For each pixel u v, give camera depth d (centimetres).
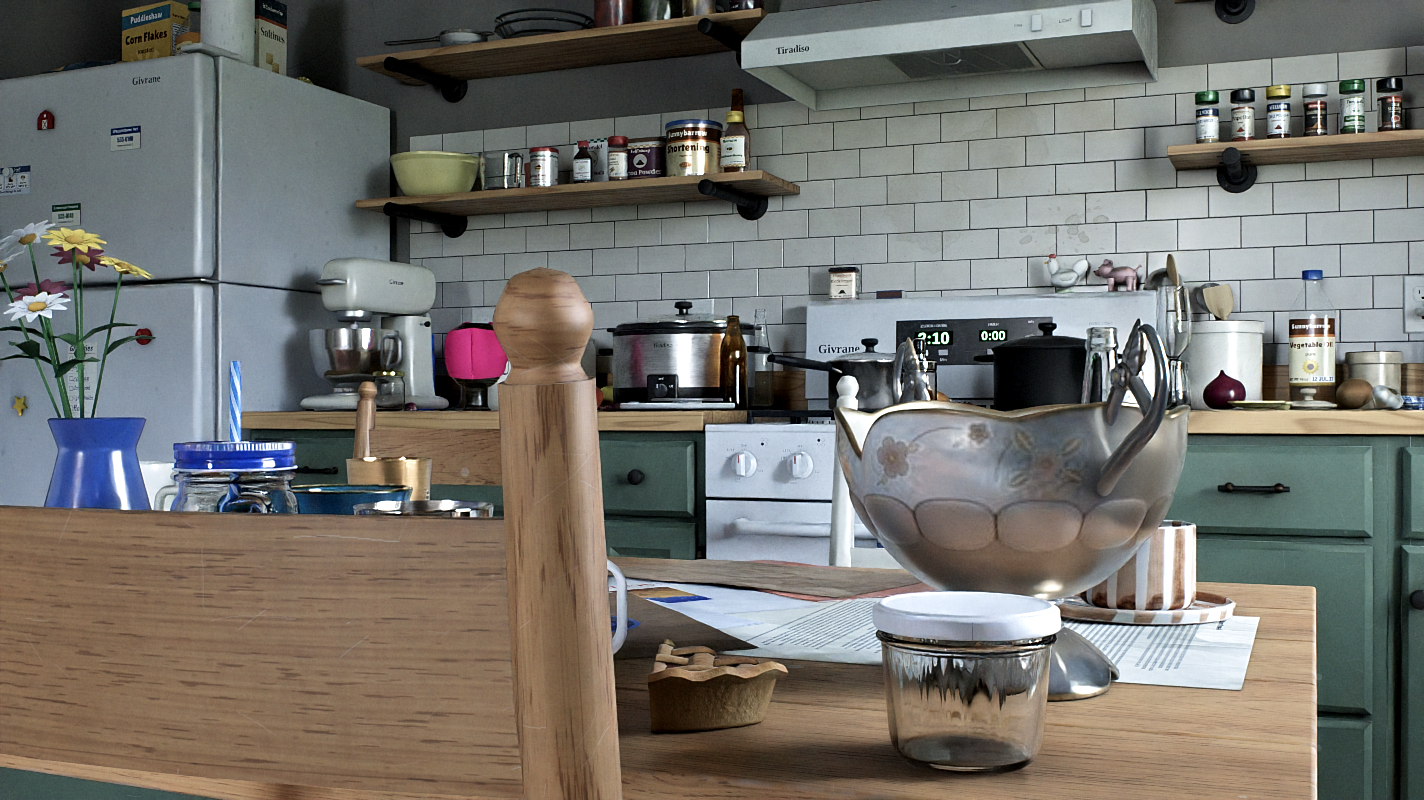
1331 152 270.8
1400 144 262.2
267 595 39.5
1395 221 276.4
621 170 320.1
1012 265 306.3
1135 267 296.1
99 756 41.2
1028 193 305.0
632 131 342.7
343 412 298.5
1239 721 72.1
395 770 38.5
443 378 360.7
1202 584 127.5
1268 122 271.0
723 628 102.5
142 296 308.3
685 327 301.0
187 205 303.3
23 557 42.2
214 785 73.1
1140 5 265.5
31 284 94.5
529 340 36.0
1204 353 267.9
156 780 74.7
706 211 334.9
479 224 359.8
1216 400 248.7
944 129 312.3
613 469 274.2
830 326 315.2
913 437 76.0
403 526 38.5
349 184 350.0
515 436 36.4
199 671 40.0
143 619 40.6
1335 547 223.8
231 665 39.8
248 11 323.8
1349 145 263.4
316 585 39.1
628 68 343.4
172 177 305.1
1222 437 232.1
